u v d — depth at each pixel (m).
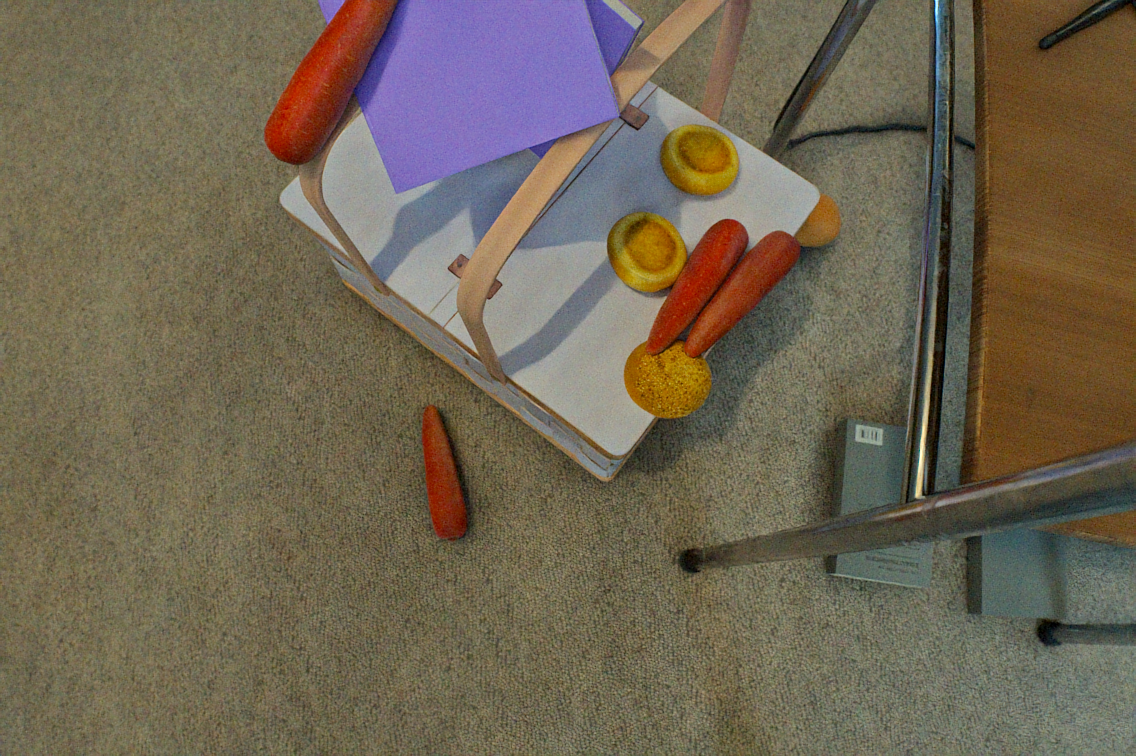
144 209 0.867
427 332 0.757
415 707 0.706
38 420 0.788
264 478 0.771
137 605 0.730
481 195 0.643
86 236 0.857
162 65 0.933
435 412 0.772
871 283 0.841
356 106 0.460
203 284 0.837
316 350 0.814
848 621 0.731
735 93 0.917
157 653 0.716
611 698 0.709
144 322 0.823
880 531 0.323
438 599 0.736
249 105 0.911
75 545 0.747
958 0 0.974
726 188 0.626
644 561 0.748
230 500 0.764
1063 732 0.694
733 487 0.771
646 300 0.615
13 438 0.781
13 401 0.794
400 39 0.426
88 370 0.806
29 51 0.948
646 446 0.783
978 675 0.714
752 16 0.956
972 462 0.294
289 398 0.797
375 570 0.744
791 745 0.696
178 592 0.735
